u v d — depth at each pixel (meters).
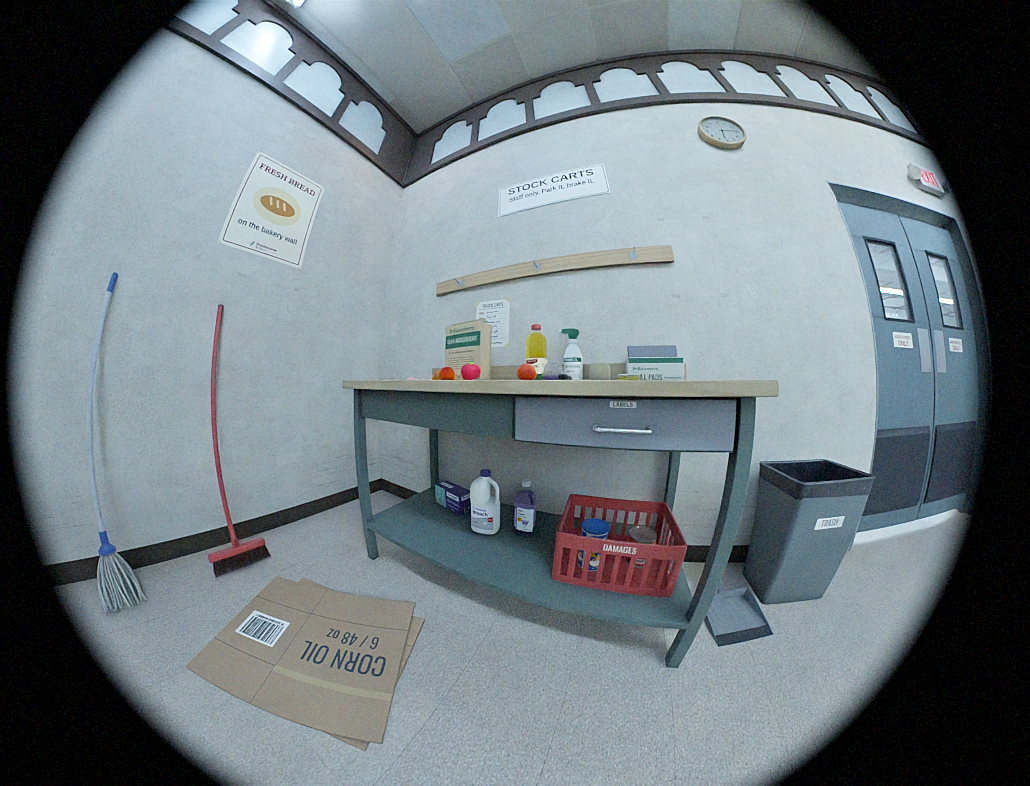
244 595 0.445
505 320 1.249
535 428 0.563
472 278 1.329
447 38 0.785
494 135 1.316
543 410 0.556
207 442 0.668
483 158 1.370
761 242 0.668
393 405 0.810
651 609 0.432
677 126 0.782
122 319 0.310
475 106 1.424
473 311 1.342
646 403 0.455
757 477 0.683
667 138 0.822
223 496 0.602
